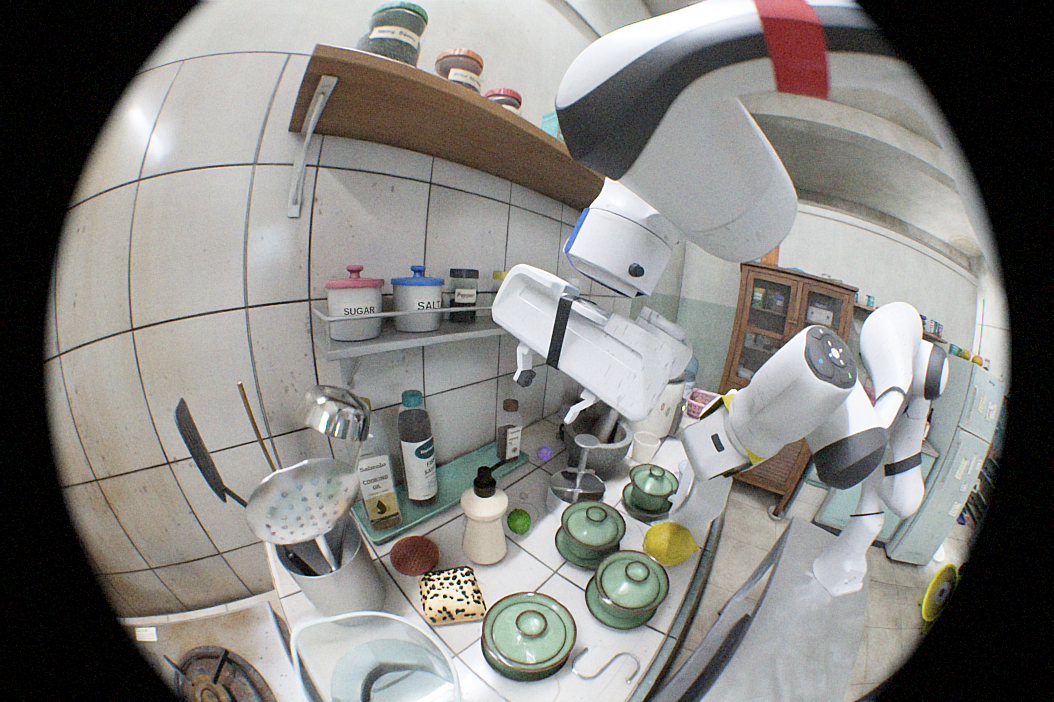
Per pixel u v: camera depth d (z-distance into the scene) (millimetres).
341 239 352
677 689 428
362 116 246
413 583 323
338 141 290
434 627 262
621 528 393
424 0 240
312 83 149
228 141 163
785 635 260
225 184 189
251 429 297
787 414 187
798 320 1134
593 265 230
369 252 392
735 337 1412
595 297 957
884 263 840
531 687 194
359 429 245
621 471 641
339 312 309
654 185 126
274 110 194
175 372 190
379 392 466
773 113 1217
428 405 554
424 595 283
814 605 291
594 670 214
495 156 419
